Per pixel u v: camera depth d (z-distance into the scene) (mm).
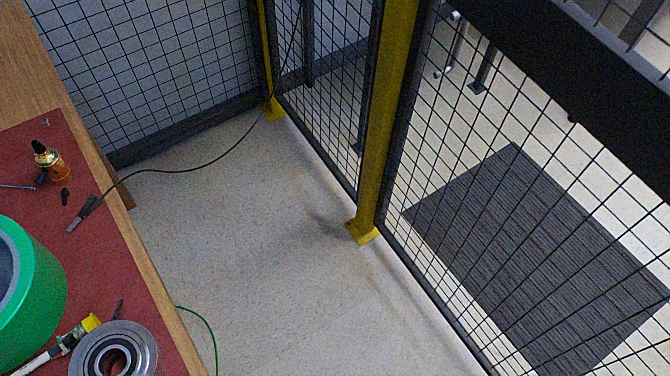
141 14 1370
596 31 608
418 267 1503
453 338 1515
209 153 1823
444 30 2171
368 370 1463
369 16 1914
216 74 1697
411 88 1028
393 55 966
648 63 583
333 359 1476
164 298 736
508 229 1698
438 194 1759
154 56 1499
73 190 818
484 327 1535
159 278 755
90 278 745
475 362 1482
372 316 1542
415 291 1585
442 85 2015
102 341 653
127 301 730
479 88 1996
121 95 1541
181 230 1669
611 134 650
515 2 684
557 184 1792
